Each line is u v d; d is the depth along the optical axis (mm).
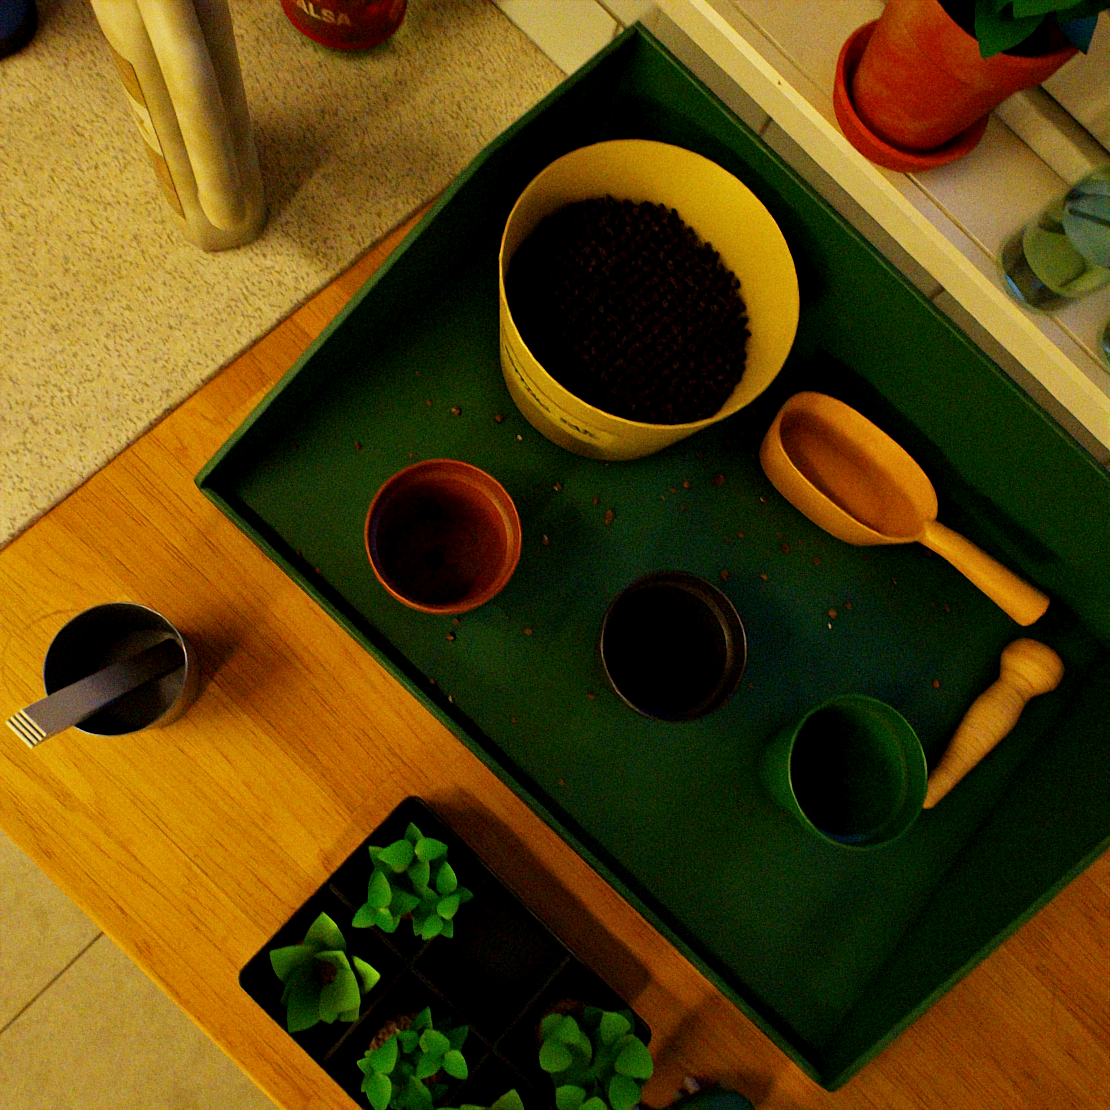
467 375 629
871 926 606
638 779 596
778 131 589
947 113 498
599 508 628
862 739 591
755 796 608
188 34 416
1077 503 592
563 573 614
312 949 487
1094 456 595
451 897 485
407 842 478
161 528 577
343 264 634
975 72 458
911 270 593
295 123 647
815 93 551
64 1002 1305
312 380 574
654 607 596
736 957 585
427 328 630
